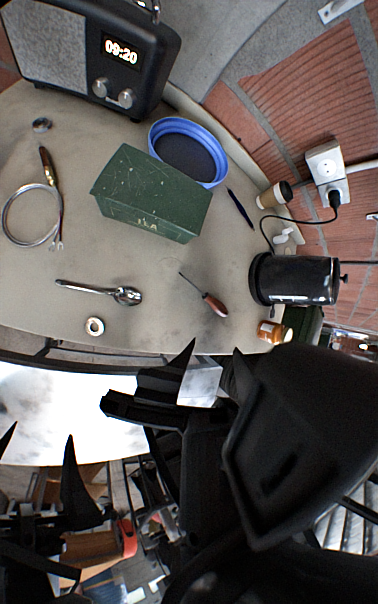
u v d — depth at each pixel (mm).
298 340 991
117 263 150
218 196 242
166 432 212
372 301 824
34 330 71
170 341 228
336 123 91
